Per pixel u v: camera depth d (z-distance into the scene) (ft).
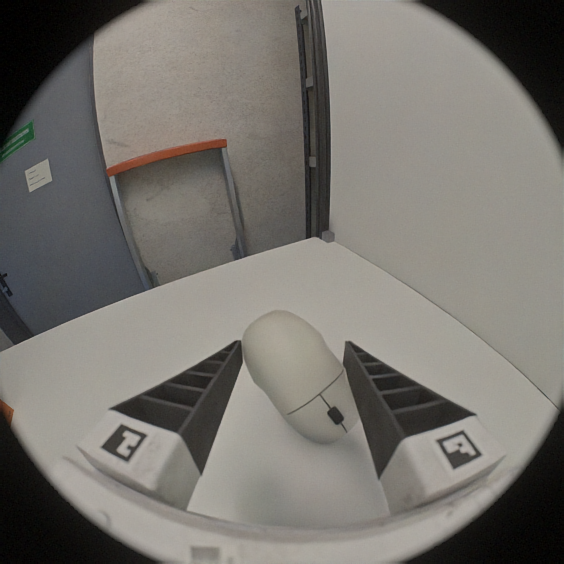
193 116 1.833
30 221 1.491
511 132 0.375
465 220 0.791
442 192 0.858
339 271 1.502
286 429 0.656
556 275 0.372
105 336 1.043
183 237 2.582
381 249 1.437
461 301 0.937
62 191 1.671
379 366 0.321
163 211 2.273
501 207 0.580
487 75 0.306
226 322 1.148
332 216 1.827
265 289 1.381
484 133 0.501
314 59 1.028
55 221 1.778
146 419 0.217
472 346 0.811
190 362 0.924
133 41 0.884
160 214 2.271
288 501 0.424
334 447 0.579
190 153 2.071
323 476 0.492
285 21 1.398
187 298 1.346
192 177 2.242
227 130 2.119
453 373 0.722
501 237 0.626
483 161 0.576
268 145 2.465
